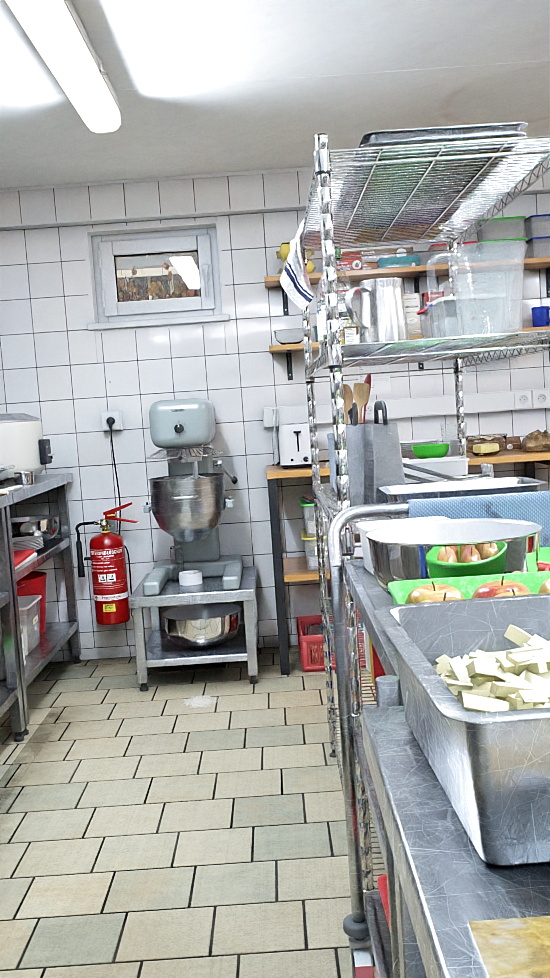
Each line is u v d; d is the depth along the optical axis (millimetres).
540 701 668
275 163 4211
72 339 4457
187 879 2369
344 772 1764
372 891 1940
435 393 4487
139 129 3572
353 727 1911
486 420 4499
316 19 2661
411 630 854
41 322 4450
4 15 2495
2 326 4450
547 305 4453
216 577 4299
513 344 2303
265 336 4460
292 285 2816
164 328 4455
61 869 2468
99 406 4485
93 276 4504
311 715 3548
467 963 484
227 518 4534
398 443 2113
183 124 3547
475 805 578
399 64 3066
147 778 3044
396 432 2112
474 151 1897
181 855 2499
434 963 498
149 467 4511
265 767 3069
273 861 2432
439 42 2898
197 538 4066
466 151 1897
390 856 985
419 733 769
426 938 524
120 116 3401
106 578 4380
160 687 4046
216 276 4528
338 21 2685
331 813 2692
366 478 2174
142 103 3276
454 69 3147
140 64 2910
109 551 4373
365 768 1578
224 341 4461
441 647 855
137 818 2748
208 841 2570
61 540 4395
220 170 4268
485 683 722
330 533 1768
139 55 2837
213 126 3598
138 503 4526
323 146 1811
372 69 3095
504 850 573
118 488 4439
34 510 4527
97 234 4489
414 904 570
